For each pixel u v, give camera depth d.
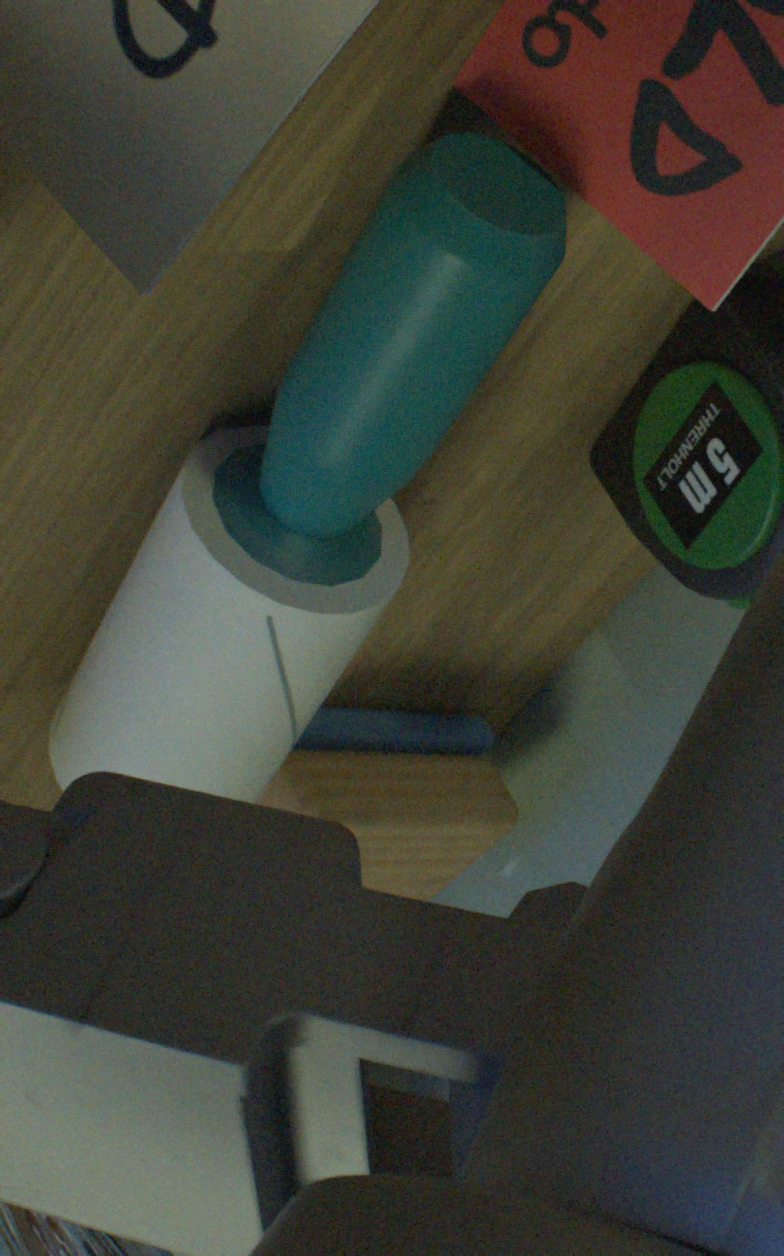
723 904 0.120
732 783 0.125
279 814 0.153
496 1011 0.135
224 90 0.297
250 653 0.450
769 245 0.531
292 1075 0.138
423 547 0.562
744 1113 0.112
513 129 0.410
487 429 0.530
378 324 0.406
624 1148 0.111
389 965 0.138
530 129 0.409
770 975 0.116
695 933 0.119
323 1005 0.135
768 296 0.532
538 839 0.684
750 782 0.124
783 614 0.132
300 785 0.573
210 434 0.463
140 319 0.420
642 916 0.122
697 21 0.385
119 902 0.141
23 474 0.439
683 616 0.646
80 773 0.490
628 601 0.660
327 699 0.604
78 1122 0.139
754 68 0.383
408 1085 0.723
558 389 0.533
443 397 0.418
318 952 0.139
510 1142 0.115
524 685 0.671
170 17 0.297
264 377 0.460
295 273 0.436
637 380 0.551
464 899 0.706
